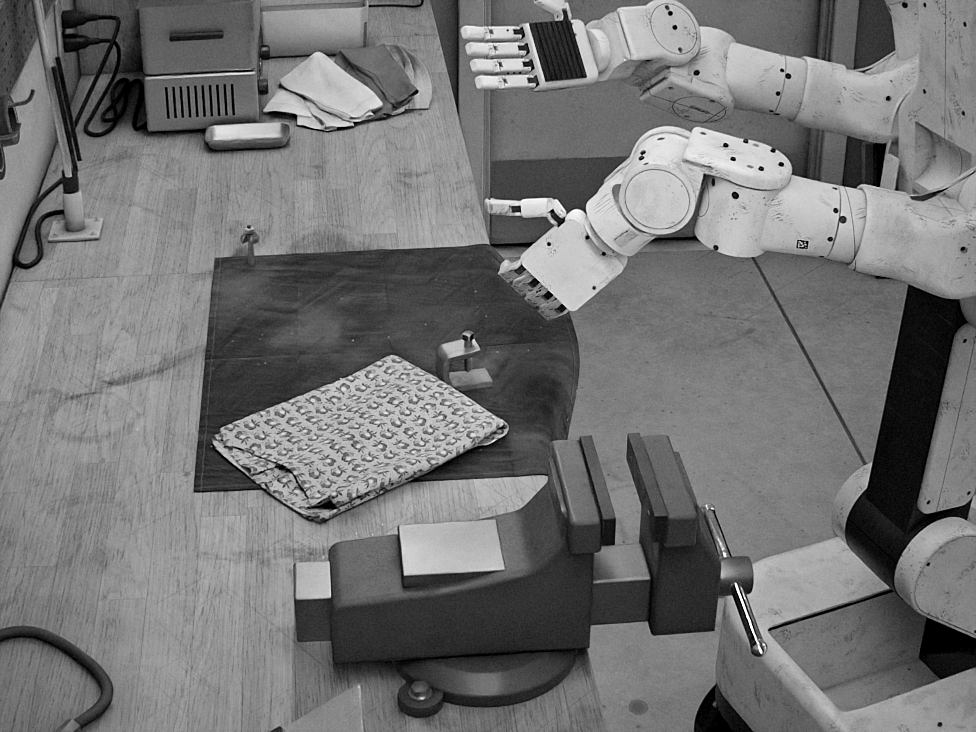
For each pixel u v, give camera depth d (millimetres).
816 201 1618
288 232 2167
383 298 1997
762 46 4017
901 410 2064
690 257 4180
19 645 1420
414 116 2535
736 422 3485
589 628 1378
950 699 2138
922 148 1937
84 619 1455
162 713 1348
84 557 1538
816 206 1617
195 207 2238
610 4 3928
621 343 3785
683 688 2741
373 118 2520
